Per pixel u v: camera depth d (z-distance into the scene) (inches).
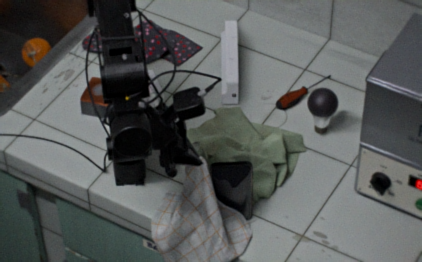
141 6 95.49
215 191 75.67
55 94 87.72
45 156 82.87
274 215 78.31
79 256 88.32
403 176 75.23
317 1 90.13
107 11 70.35
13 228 91.29
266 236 76.96
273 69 89.35
